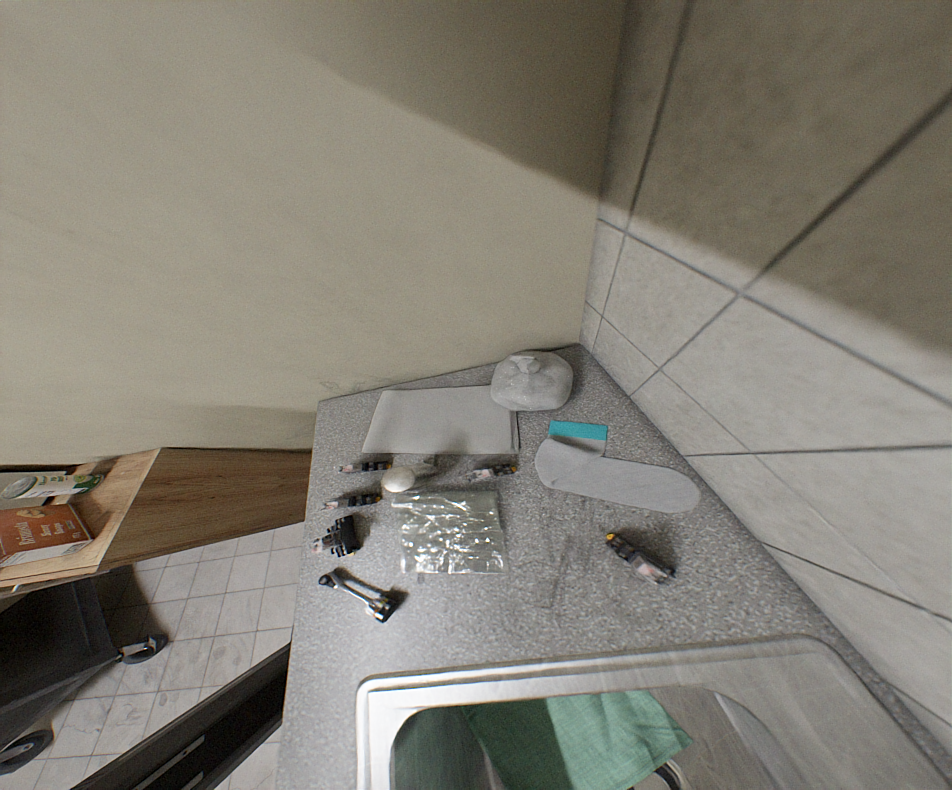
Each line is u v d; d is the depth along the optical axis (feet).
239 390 1.586
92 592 3.698
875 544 0.538
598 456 1.226
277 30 0.414
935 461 0.384
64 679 2.838
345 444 1.606
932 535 0.436
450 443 1.435
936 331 0.320
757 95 0.357
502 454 1.360
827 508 0.600
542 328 1.471
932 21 0.232
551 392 1.304
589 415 1.391
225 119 0.497
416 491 1.336
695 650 0.827
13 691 2.631
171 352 1.134
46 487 2.049
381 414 1.618
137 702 3.218
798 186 0.367
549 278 1.080
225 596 3.745
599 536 1.065
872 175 0.311
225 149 0.538
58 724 3.248
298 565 3.794
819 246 0.378
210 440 2.479
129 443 2.180
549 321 1.410
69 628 3.358
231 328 1.052
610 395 1.436
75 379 1.207
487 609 1.000
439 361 1.658
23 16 0.369
